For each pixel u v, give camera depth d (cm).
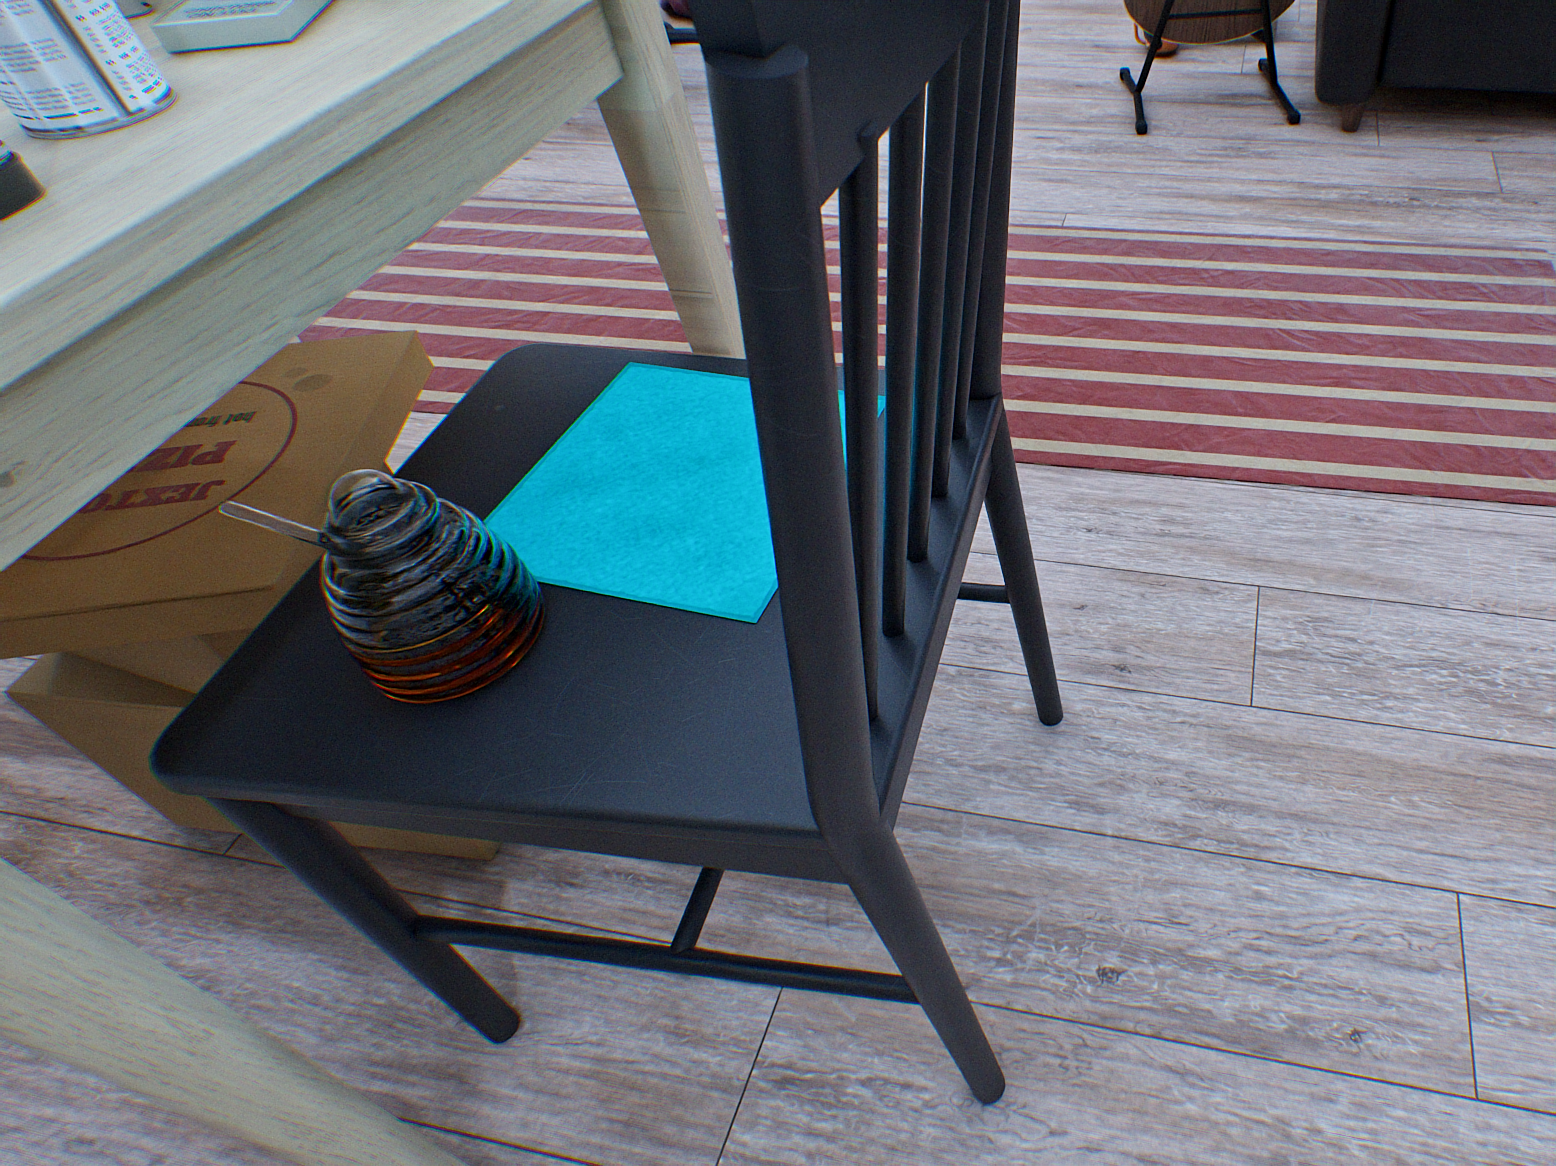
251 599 73.6
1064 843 100.2
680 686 60.0
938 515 69.7
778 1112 83.9
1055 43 256.3
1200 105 225.9
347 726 58.7
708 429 77.2
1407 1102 82.9
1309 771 105.1
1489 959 90.8
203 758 57.5
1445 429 142.6
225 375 53.2
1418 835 99.6
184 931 96.8
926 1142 81.9
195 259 47.2
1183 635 118.5
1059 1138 81.8
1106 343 160.6
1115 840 100.3
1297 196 194.1
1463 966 90.5
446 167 66.3
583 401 80.5
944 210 48.5
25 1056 89.0
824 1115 83.6
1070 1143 81.6
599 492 72.5
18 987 45.3
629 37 81.5
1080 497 136.0
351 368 92.2
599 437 77.0
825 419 33.3
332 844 66.7
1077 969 91.4
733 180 27.1
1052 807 103.1
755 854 57.2
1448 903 94.6
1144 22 216.7
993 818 102.5
